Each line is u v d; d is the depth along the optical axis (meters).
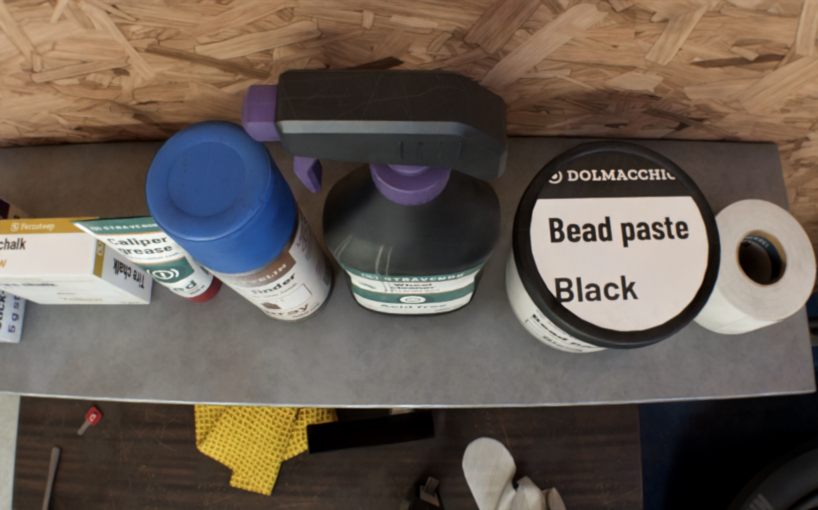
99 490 0.862
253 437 0.866
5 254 0.372
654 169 0.374
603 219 0.364
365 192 0.275
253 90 0.207
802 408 1.170
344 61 0.399
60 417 0.892
